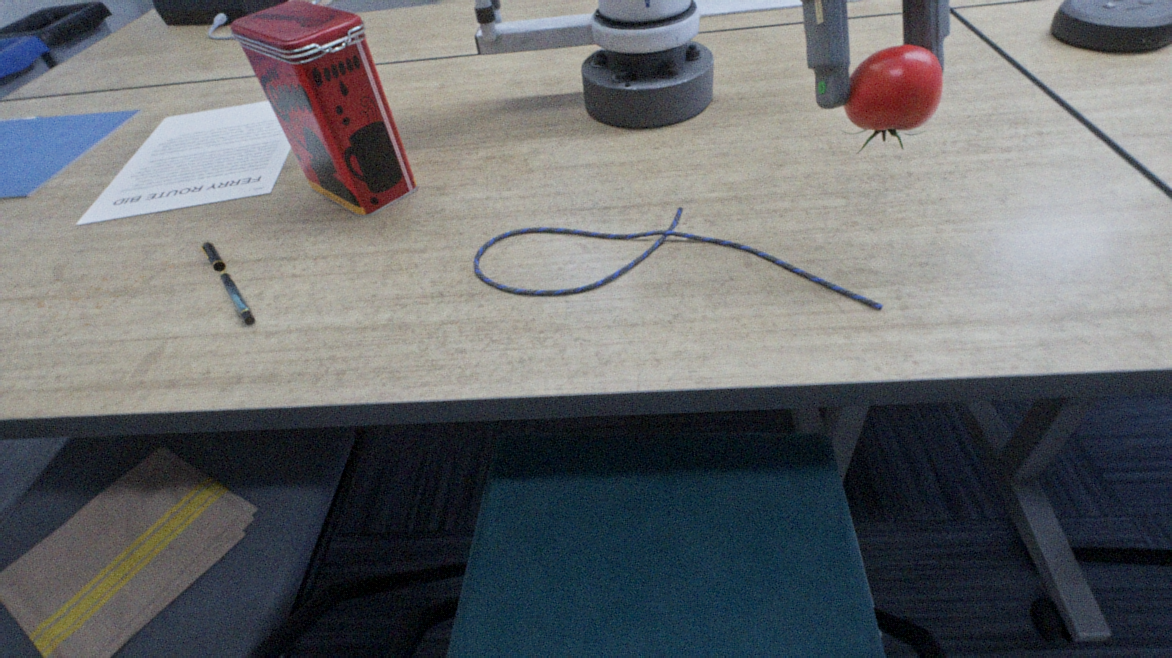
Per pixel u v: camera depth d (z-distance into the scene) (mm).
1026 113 633
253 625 609
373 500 1246
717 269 505
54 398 476
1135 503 1079
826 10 394
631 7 631
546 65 864
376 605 1089
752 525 630
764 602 574
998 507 1100
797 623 558
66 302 568
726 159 629
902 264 485
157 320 534
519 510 670
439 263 551
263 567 653
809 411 1150
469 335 479
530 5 1072
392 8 1143
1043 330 422
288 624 577
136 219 667
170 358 496
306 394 451
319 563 693
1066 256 472
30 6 2233
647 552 621
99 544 690
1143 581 987
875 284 472
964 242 497
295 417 452
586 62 731
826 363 421
